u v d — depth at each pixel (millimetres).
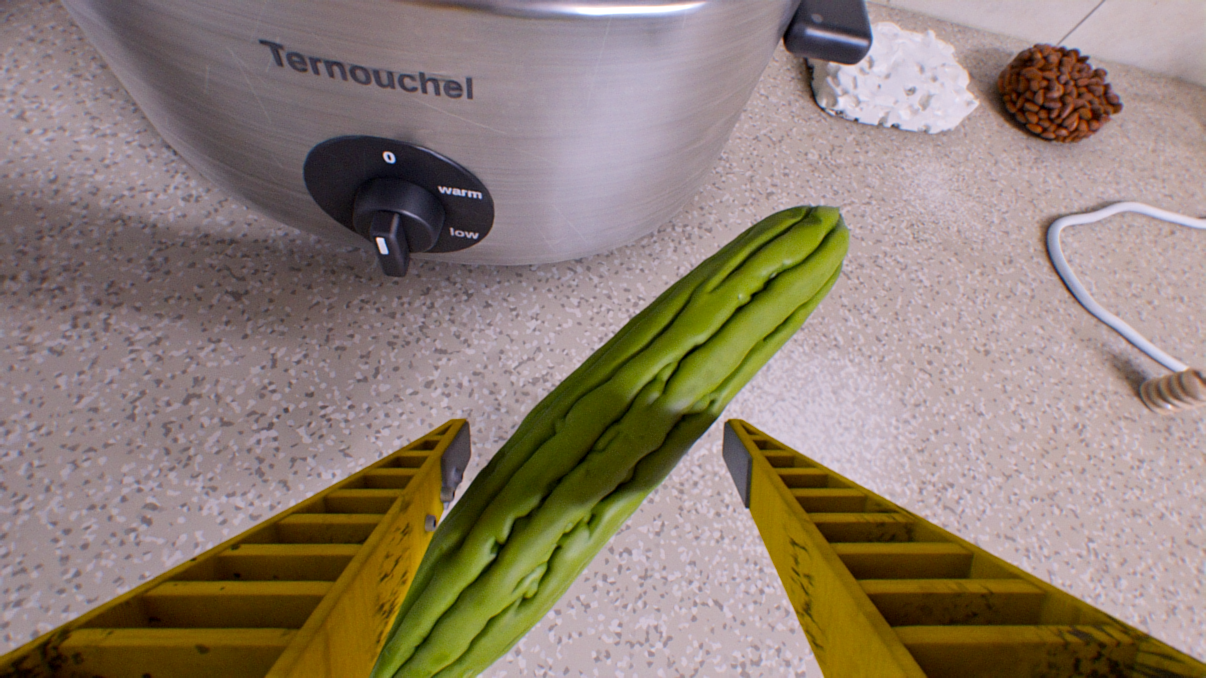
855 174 349
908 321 308
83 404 220
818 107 369
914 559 87
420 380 247
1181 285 358
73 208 252
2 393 217
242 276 253
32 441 212
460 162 191
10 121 265
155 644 67
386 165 192
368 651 84
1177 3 413
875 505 103
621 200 230
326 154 188
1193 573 273
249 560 86
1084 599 258
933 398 290
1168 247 371
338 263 264
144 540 205
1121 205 372
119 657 67
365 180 200
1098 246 360
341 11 141
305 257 262
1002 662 68
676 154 219
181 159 272
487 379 252
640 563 231
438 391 246
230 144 199
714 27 165
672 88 181
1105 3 419
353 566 82
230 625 77
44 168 258
